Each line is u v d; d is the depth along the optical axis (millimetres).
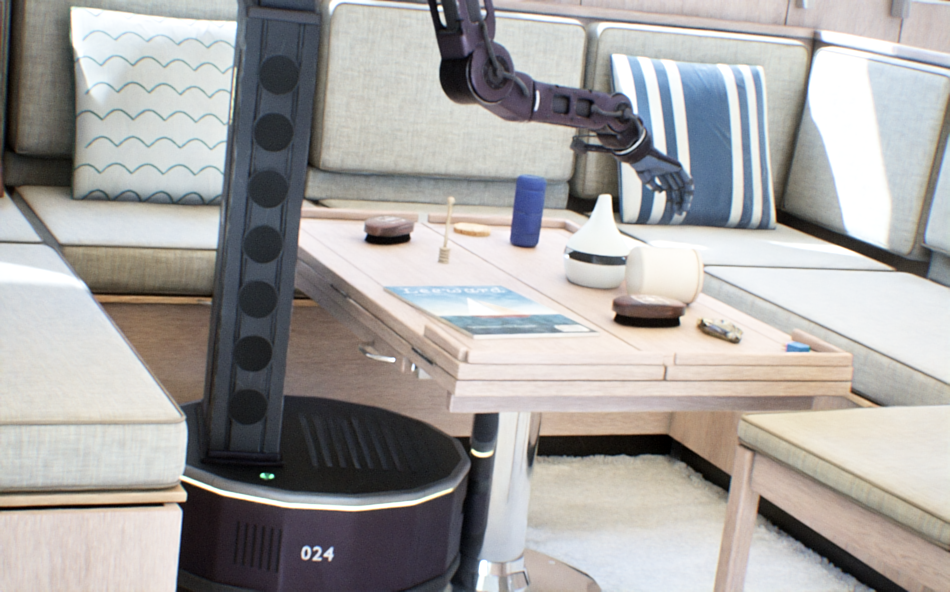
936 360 2956
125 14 3509
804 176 4163
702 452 3540
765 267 3660
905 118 3829
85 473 2121
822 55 4140
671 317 2586
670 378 2380
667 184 2775
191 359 3227
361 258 2832
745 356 2418
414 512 2588
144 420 2140
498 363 2273
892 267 3816
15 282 2720
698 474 3622
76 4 3533
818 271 3631
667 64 4000
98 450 2120
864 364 3023
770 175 4069
